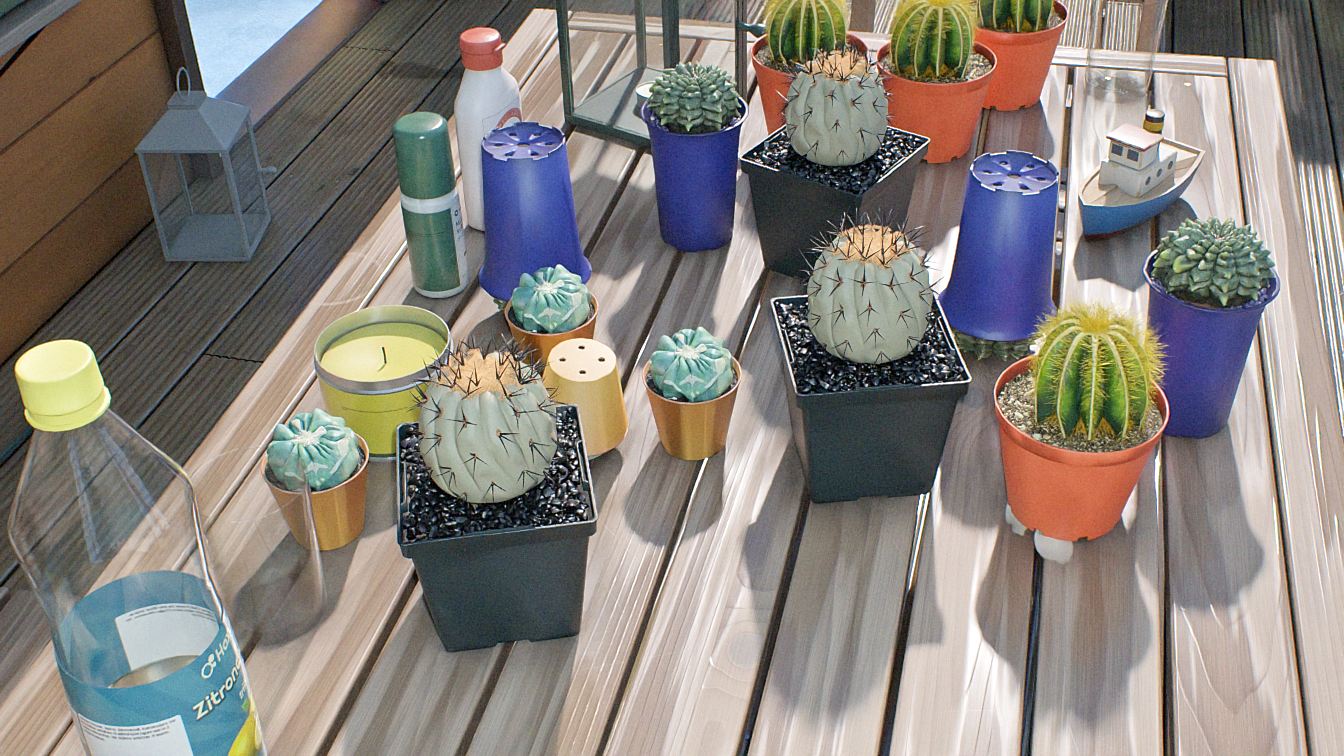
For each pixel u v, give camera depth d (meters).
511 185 1.150
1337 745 0.874
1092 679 0.918
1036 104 1.526
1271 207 1.355
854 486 1.042
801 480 1.071
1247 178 1.397
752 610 0.970
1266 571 0.988
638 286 1.276
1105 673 0.921
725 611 0.970
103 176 2.691
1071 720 0.893
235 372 2.455
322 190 2.926
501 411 0.866
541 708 0.909
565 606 0.934
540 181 1.150
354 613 0.976
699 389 1.049
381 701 0.916
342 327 1.126
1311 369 1.162
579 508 0.898
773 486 1.067
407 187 1.209
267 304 2.610
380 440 1.087
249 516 1.054
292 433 1.000
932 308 0.973
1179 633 0.946
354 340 1.123
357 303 1.265
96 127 2.653
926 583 0.986
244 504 1.064
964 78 1.400
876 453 1.022
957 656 0.935
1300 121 3.060
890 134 1.261
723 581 0.992
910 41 1.382
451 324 1.252
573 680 0.926
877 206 1.222
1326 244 2.688
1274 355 1.177
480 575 0.903
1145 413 0.966
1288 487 1.053
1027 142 1.463
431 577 0.898
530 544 0.892
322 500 0.988
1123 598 0.971
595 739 0.889
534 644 0.951
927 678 0.921
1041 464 0.971
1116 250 1.304
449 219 1.228
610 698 0.914
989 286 1.126
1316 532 1.017
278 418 1.142
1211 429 1.094
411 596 0.988
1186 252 1.029
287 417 1.148
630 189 1.407
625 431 1.090
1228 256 1.016
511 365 0.882
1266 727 0.885
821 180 1.210
